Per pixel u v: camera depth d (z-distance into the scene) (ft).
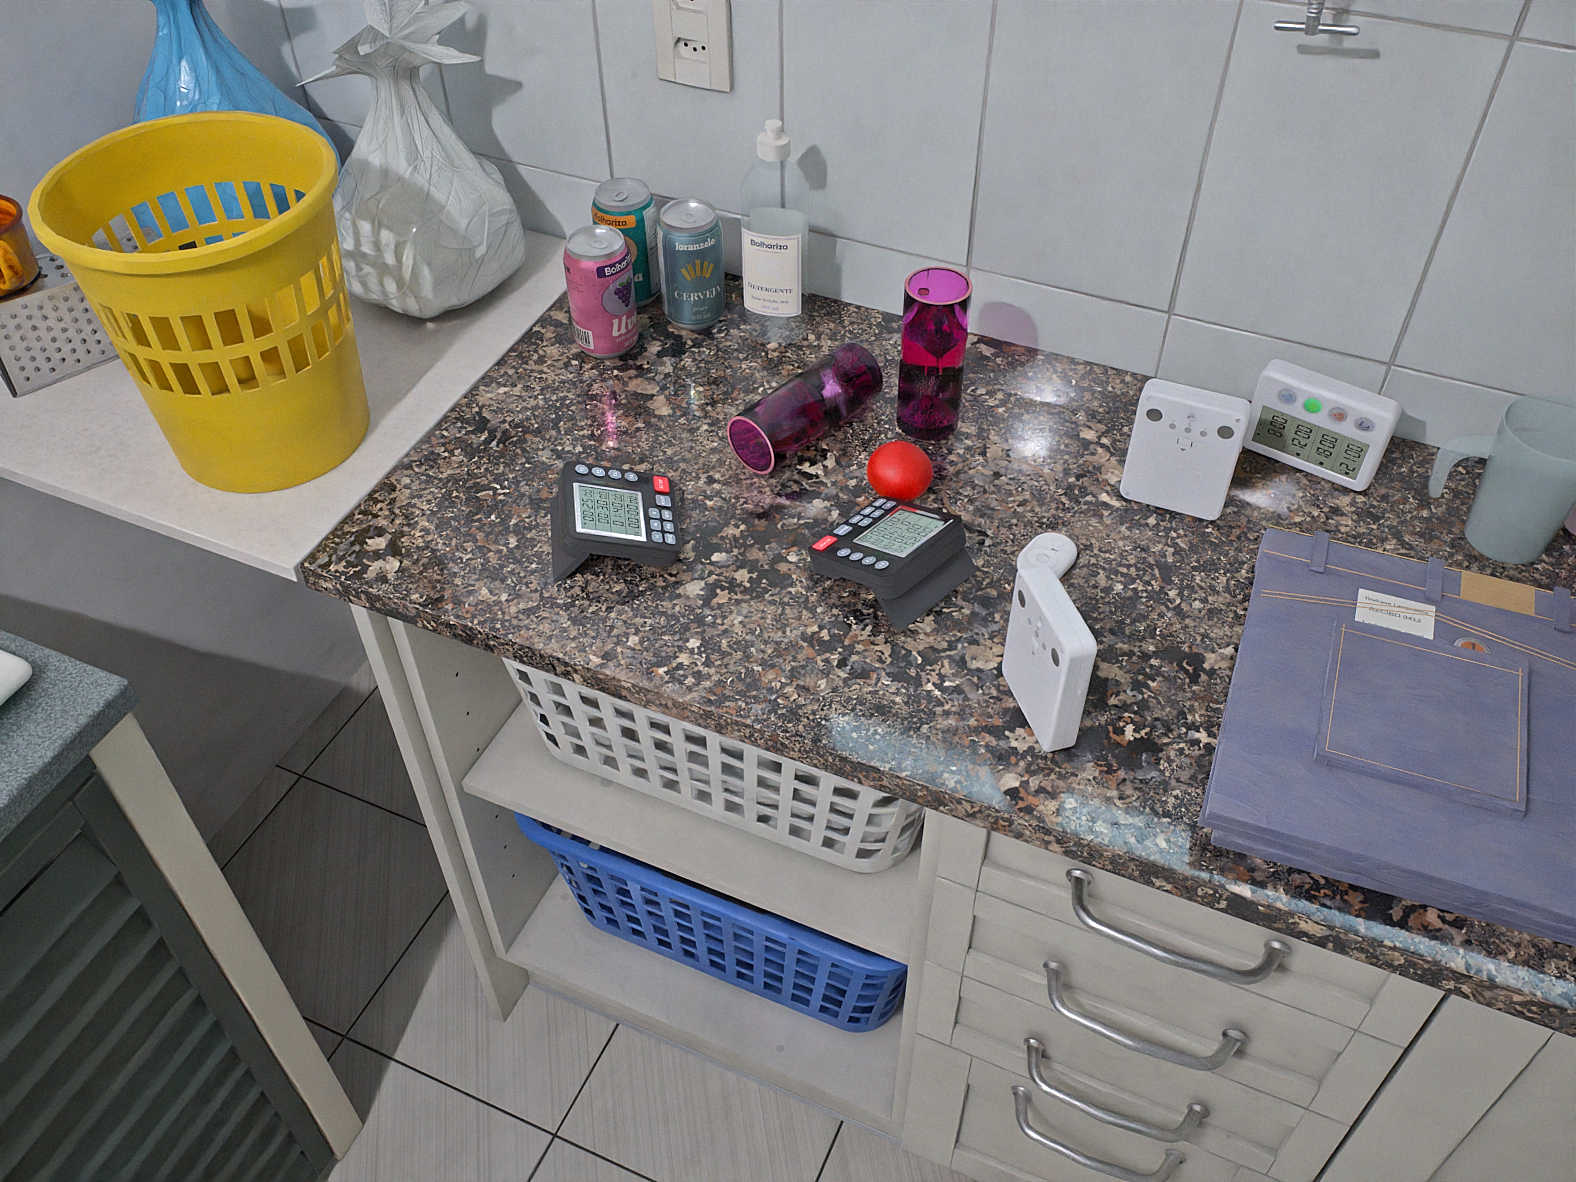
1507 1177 3.708
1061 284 4.390
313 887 6.608
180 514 4.097
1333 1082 3.703
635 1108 5.835
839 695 3.541
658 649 3.658
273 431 3.993
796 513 4.024
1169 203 4.055
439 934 6.424
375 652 4.322
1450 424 4.153
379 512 4.046
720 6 4.195
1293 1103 3.868
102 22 4.883
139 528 5.757
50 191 3.731
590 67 4.586
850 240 4.623
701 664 3.620
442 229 4.499
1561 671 3.417
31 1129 3.913
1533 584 3.791
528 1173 5.651
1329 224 3.896
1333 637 3.478
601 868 5.100
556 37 4.562
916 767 3.379
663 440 4.262
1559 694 3.366
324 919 6.485
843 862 4.613
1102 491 4.077
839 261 4.696
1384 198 3.783
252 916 6.501
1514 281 3.787
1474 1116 3.539
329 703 7.406
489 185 4.609
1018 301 4.502
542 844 5.172
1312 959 3.425
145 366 3.803
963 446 4.227
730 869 4.652
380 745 7.203
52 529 5.337
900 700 3.527
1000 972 4.043
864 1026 5.412
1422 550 3.889
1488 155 3.596
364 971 6.295
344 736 7.247
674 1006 5.565
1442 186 3.697
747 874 4.637
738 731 3.527
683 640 3.679
